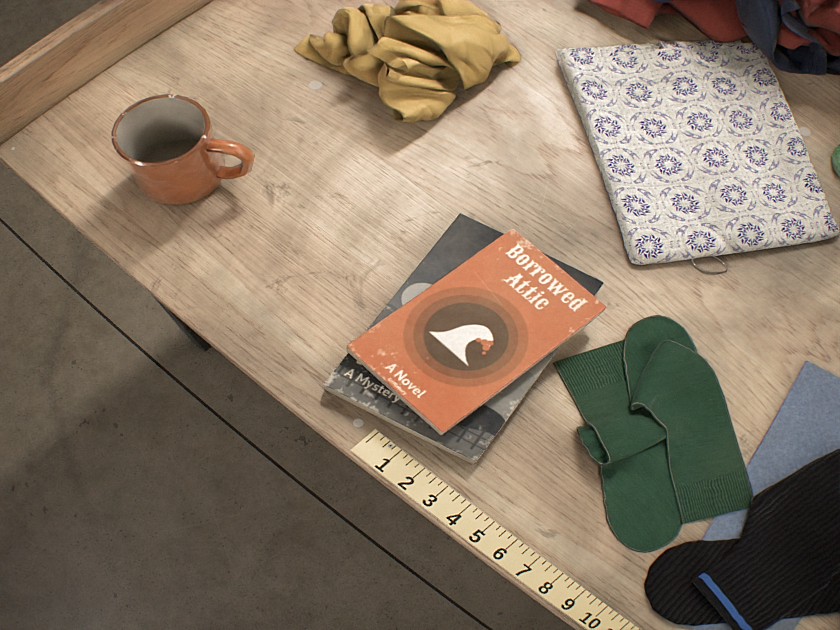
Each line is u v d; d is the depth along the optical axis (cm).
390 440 75.2
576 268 80.7
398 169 83.6
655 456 74.3
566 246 81.4
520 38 89.1
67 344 167.3
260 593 153.1
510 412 73.8
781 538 71.7
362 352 73.1
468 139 84.8
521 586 71.4
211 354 167.4
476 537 72.6
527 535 72.8
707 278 80.8
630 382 76.9
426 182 83.2
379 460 74.5
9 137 84.1
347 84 86.6
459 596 153.8
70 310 169.6
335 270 80.1
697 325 79.2
